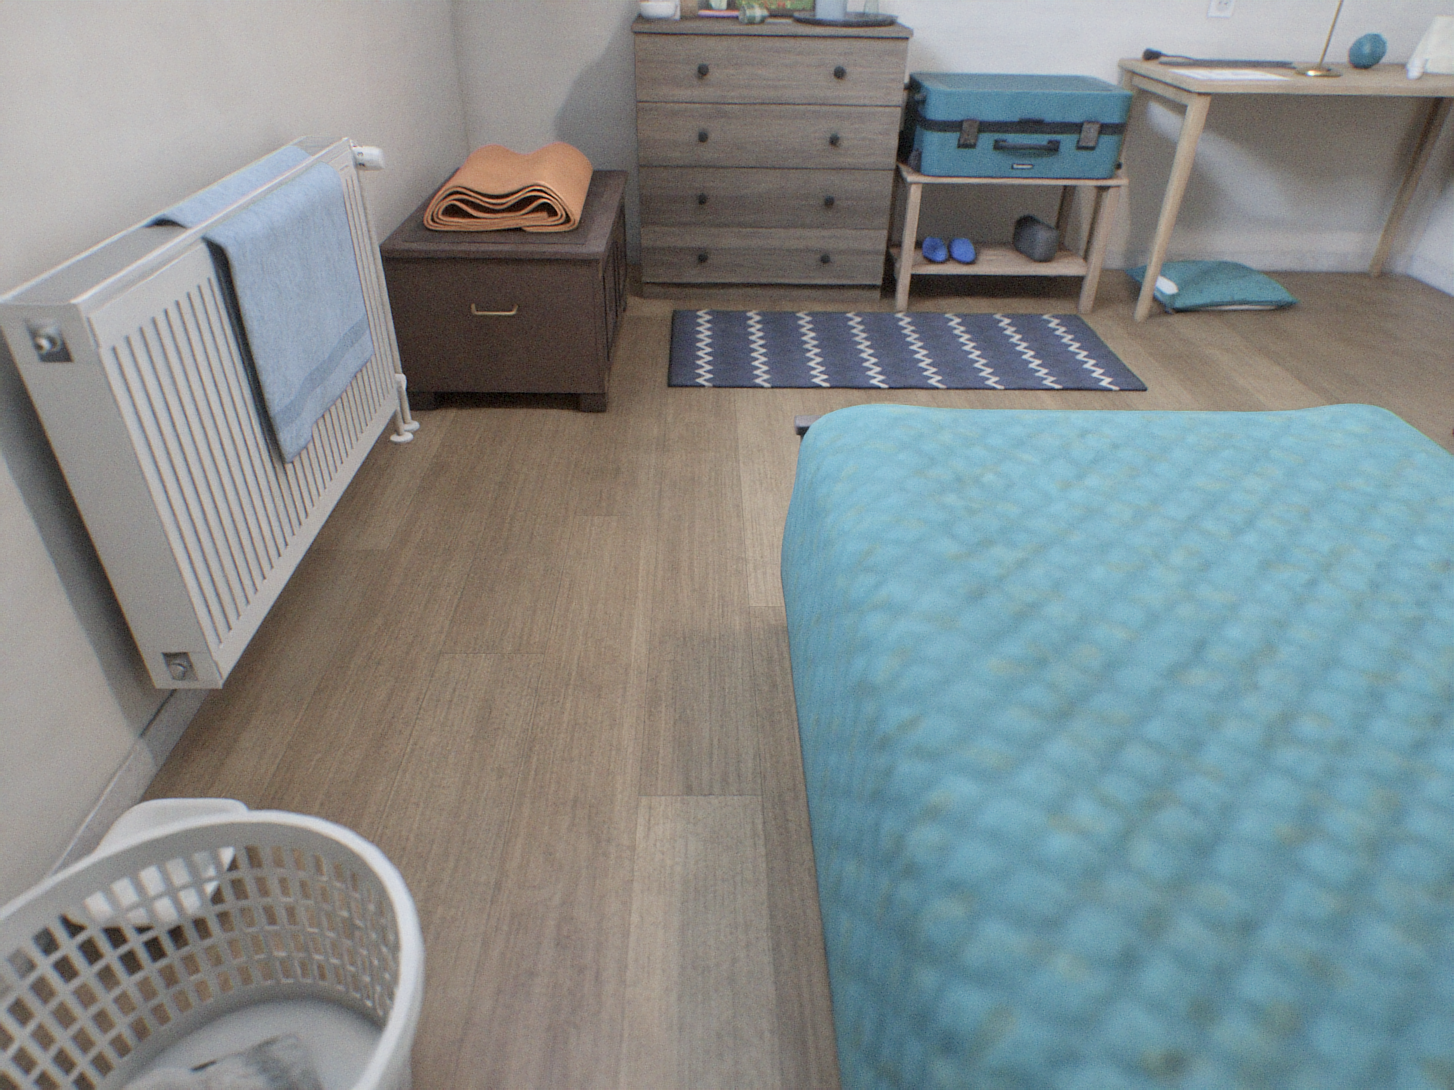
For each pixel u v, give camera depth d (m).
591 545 2.001
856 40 2.852
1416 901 0.745
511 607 1.815
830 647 1.170
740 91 2.924
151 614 1.322
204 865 1.301
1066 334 3.081
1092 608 1.061
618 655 1.702
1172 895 0.741
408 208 2.714
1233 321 3.238
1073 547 1.165
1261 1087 0.618
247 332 1.431
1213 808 0.821
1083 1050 0.628
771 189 3.090
